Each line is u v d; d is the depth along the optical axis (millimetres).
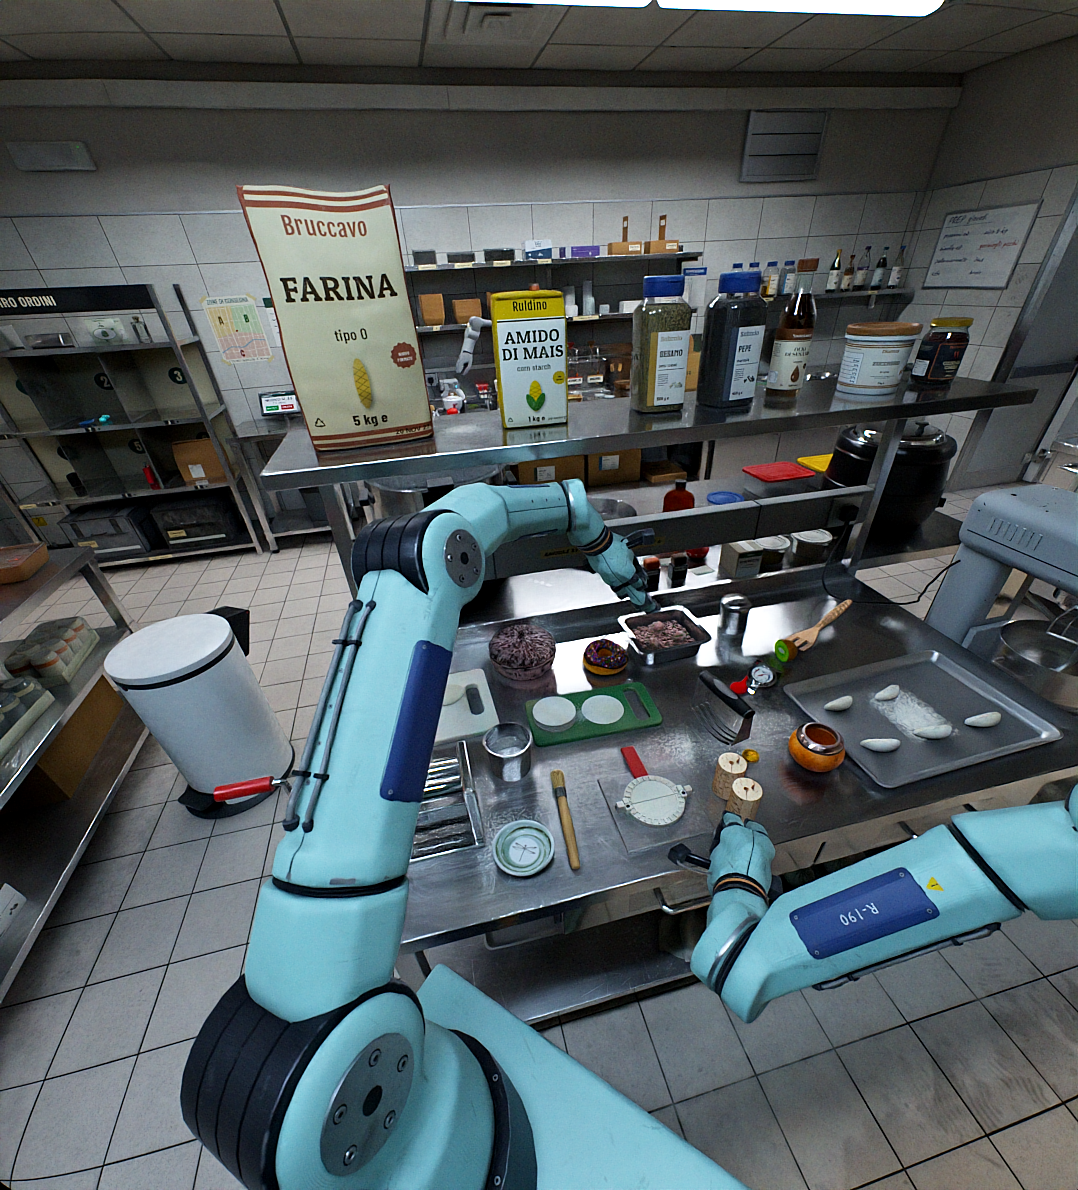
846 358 1006
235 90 2685
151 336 3194
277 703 2334
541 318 805
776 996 478
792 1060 1212
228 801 1853
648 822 850
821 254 3838
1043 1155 1063
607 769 968
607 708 1086
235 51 2543
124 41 2386
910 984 1328
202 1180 1092
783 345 946
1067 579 1143
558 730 1034
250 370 3412
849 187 3639
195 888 1622
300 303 704
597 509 1817
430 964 1245
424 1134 354
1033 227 3195
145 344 2850
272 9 2181
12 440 3325
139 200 2859
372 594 445
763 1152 1091
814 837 844
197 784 1800
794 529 1317
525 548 1167
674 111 3182
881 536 1658
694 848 827
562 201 3295
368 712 397
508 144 3085
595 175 3265
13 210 2774
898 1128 1113
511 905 764
